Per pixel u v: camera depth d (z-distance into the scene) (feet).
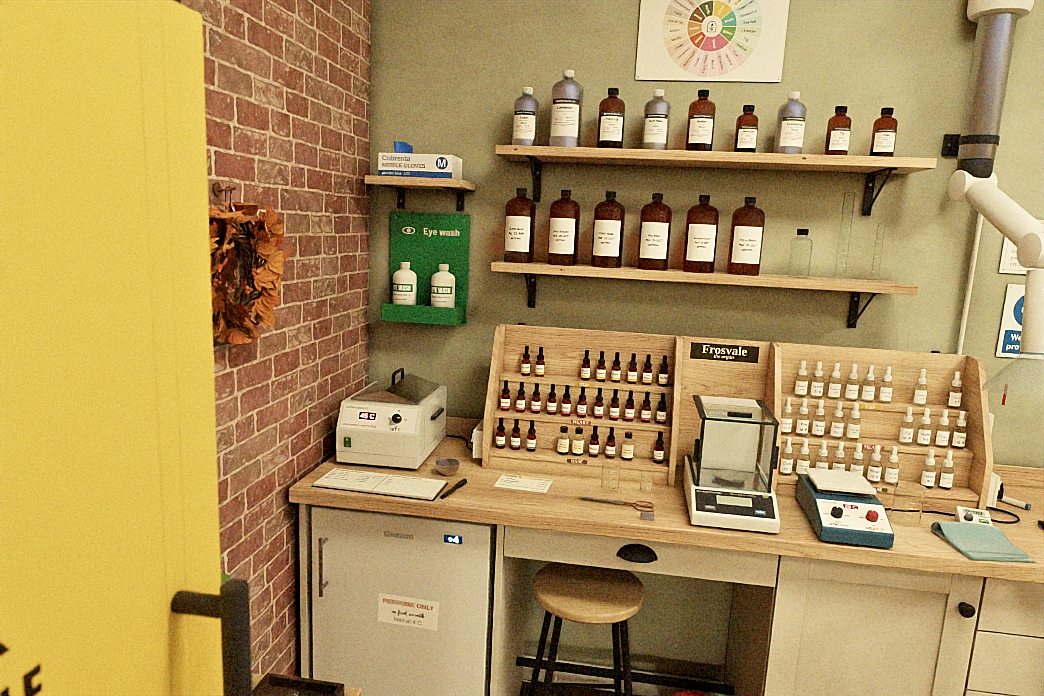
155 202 1.632
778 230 6.990
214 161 4.752
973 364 6.377
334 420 7.055
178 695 1.859
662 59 6.862
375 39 7.271
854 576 5.574
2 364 1.262
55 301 1.368
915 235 6.808
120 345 1.553
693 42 6.794
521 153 6.587
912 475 6.377
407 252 7.562
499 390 7.052
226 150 4.881
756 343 6.785
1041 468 6.914
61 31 1.337
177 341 1.749
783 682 5.813
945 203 6.720
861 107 6.690
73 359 1.423
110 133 1.479
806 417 6.639
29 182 1.290
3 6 1.213
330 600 6.321
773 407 6.424
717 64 6.794
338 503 5.973
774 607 5.722
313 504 6.014
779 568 5.656
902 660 5.656
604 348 7.018
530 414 6.844
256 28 5.144
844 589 5.630
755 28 6.691
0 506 1.279
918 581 5.504
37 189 1.309
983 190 6.073
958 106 6.564
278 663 6.220
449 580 6.108
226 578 3.919
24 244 1.289
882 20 6.539
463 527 6.003
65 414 1.413
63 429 1.411
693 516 5.589
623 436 6.723
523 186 7.296
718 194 7.018
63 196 1.369
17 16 1.241
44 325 1.346
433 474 6.513
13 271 1.270
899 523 5.881
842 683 5.765
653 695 8.002
